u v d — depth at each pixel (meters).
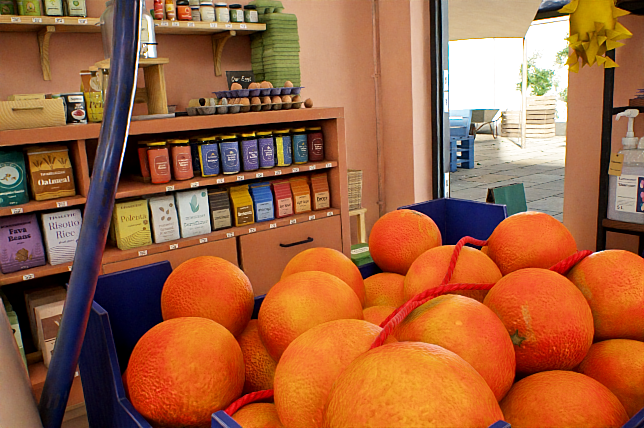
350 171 2.946
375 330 0.289
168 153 2.071
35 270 1.724
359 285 0.448
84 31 2.193
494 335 0.301
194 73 2.546
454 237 0.608
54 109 1.705
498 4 6.937
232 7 2.470
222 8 2.382
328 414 0.215
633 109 1.821
